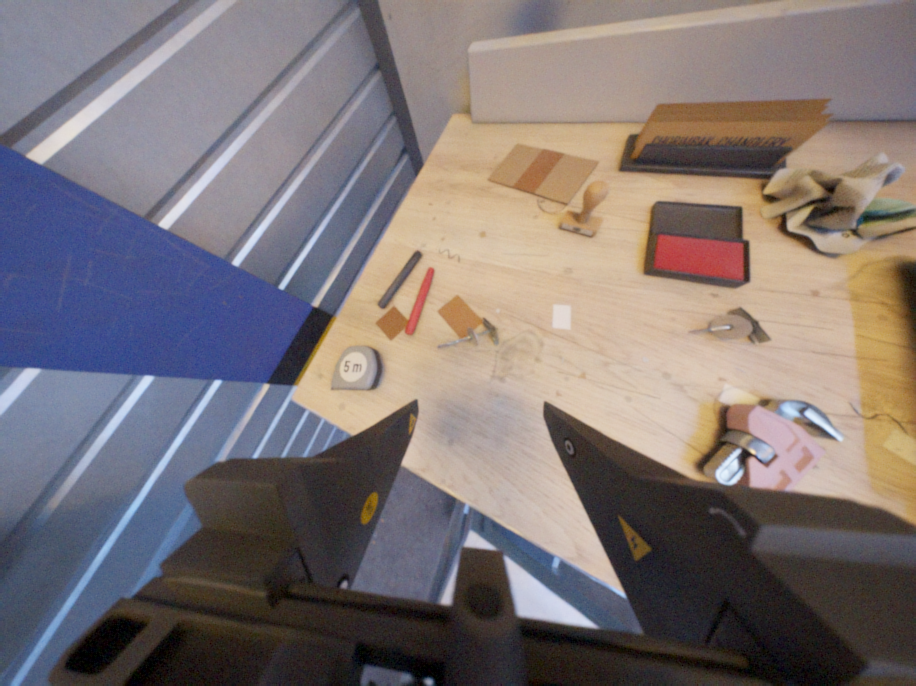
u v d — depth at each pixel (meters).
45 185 0.148
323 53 0.387
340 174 0.486
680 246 0.281
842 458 0.198
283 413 0.544
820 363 0.223
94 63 0.215
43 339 0.164
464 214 0.396
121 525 0.338
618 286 0.293
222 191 0.324
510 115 0.443
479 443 0.264
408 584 0.932
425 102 0.522
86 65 0.212
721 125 0.283
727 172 0.309
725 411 0.226
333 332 0.367
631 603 0.059
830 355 0.224
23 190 0.142
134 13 0.225
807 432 0.208
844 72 0.273
